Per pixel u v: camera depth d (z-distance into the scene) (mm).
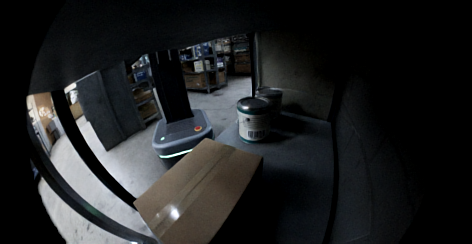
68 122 107
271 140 593
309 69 655
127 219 368
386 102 139
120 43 100
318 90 681
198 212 204
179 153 663
